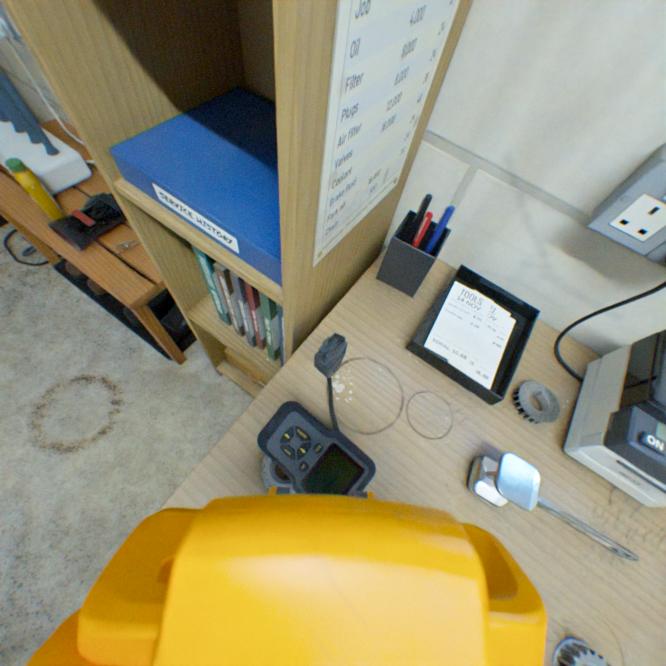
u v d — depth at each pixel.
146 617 0.112
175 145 0.437
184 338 1.197
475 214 0.491
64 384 1.082
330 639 0.056
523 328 0.521
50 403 1.049
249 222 0.390
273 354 0.712
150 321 0.896
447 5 0.274
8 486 0.931
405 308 0.507
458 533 0.066
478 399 0.451
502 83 0.364
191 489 0.352
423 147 0.466
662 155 0.308
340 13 0.175
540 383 0.454
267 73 0.504
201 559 0.059
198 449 1.046
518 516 0.386
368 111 0.264
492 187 0.448
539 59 0.333
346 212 0.354
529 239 0.470
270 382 0.420
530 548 0.371
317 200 0.284
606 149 0.353
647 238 0.354
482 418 0.438
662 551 0.390
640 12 0.277
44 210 0.819
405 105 0.321
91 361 1.130
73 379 1.094
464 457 0.410
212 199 0.399
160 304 1.192
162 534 0.155
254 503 0.070
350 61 0.206
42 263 1.272
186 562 0.059
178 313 1.155
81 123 0.382
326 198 0.292
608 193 0.379
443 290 0.536
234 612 0.056
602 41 0.301
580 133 0.356
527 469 0.357
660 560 0.385
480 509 0.383
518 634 0.111
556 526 0.386
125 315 1.176
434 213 0.532
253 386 1.077
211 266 0.577
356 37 0.197
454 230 0.531
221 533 0.062
